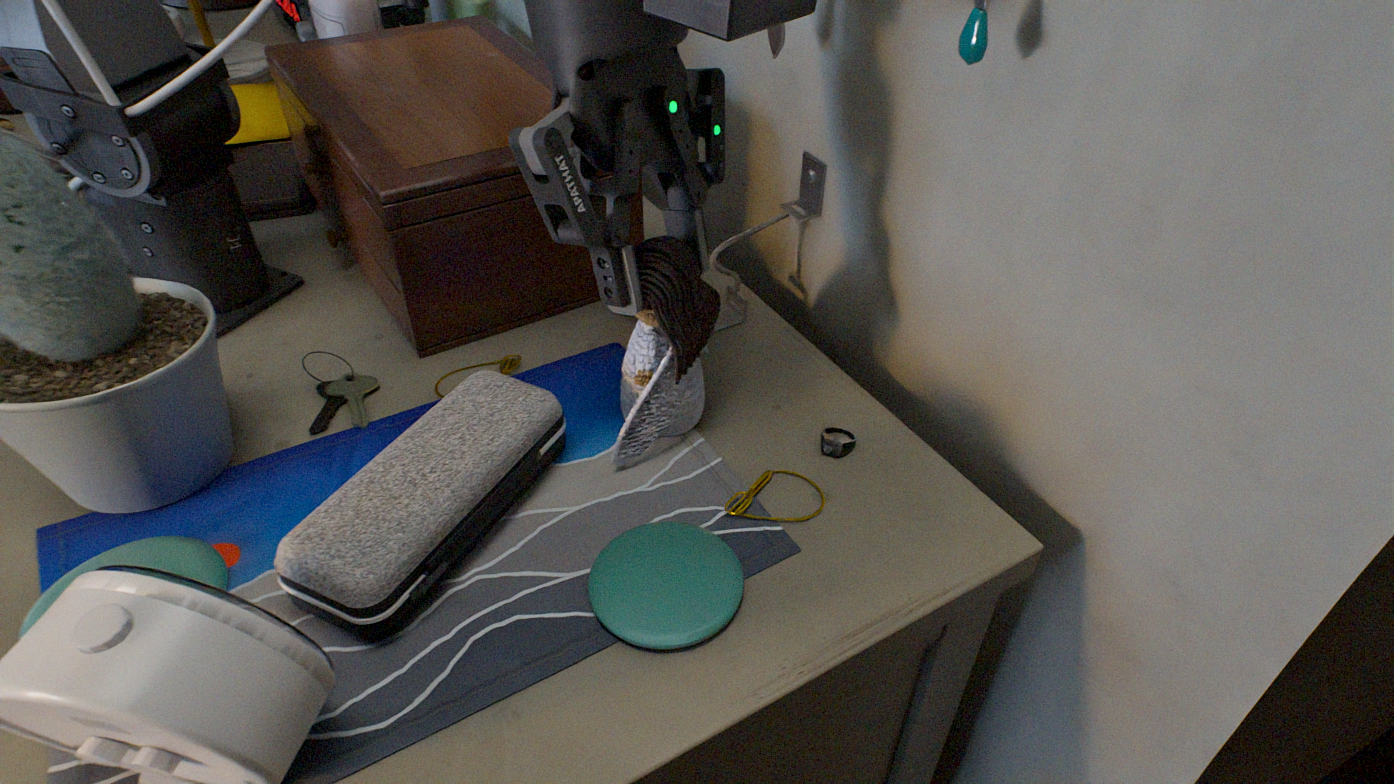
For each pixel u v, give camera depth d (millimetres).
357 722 391
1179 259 394
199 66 485
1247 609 424
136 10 521
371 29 735
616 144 432
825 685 428
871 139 539
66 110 500
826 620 439
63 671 299
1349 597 397
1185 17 359
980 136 466
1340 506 371
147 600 314
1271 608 414
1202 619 448
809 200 609
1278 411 379
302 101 608
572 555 463
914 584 458
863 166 553
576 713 398
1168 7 363
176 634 310
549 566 458
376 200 520
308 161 679
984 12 394
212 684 310
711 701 404
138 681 300
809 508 495
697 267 485
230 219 582
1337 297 345
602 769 379
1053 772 594
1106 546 486
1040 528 525
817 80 564
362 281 649
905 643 452
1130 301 422
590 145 429
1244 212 364
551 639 425
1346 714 718
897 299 567
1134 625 488
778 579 457
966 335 524
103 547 459
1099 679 526
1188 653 463
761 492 503
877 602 449
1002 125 452
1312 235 345
